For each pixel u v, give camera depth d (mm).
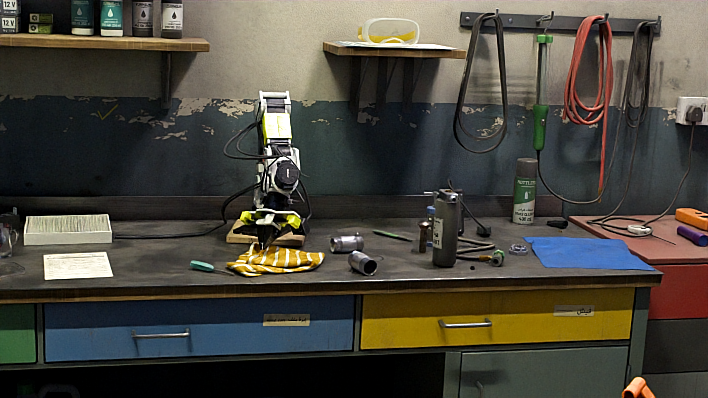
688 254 2628
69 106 2644
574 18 2901
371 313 2303
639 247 2681
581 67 2948
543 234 2782
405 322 2328
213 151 2757
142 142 2708
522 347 2416
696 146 3092
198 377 2892
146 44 2402
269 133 2456
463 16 2824
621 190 3067
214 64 2705
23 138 2636
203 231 2615
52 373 2793
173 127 2718
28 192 2669
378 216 2891
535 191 2884
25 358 2145
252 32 2709
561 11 2895
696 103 3009
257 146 2782
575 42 2898
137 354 2199
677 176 3100
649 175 3077
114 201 2710
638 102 3015
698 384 2684
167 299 2169
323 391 2991
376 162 2870
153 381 2864
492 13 2781
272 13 2710
